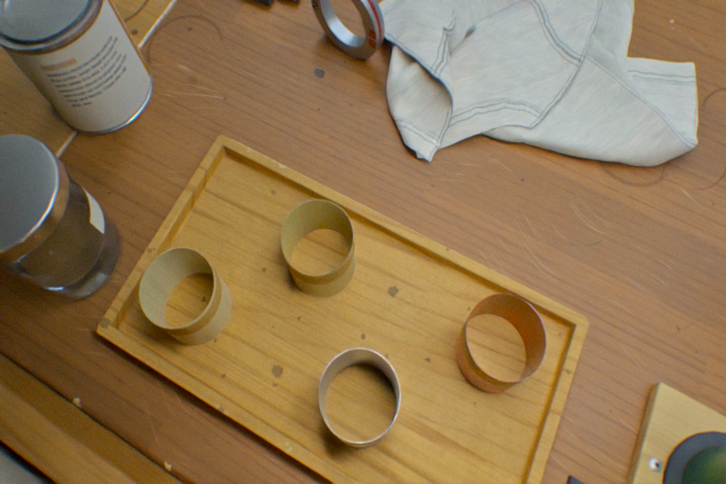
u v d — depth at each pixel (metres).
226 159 0.422
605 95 0.417
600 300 0.377
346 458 0.339
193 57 0.467
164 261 0.353
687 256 0.387
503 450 0.338
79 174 0.428
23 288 0.394
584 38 0.438
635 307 0.374
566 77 0.435
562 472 0.337
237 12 0.484
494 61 0.417
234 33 0.476
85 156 0.434
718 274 0.381
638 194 0.406
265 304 0.377
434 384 0.354
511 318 0.360
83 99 0.400
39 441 0.287
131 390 0.364
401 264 0.385
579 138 0.409
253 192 0.410
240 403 0.353
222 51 0.469
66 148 0.438
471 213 0.405
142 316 0.377
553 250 0.392
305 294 0.379
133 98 0.431
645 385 0.355
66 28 0.356
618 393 0.354
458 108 0.417
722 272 0.382
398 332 0.367
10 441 0.287
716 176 0.409
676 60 0.450
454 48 0.458
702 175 0.410
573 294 0.379
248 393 0.355
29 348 0.377
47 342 0.379
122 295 0.370
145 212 0.414
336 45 0.464
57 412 0.318
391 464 0.337
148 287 0.349
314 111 0.443
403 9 0.456
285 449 0.331
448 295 0.376
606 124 0.410
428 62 0.408
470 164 0.420
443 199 0.410
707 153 0.417
